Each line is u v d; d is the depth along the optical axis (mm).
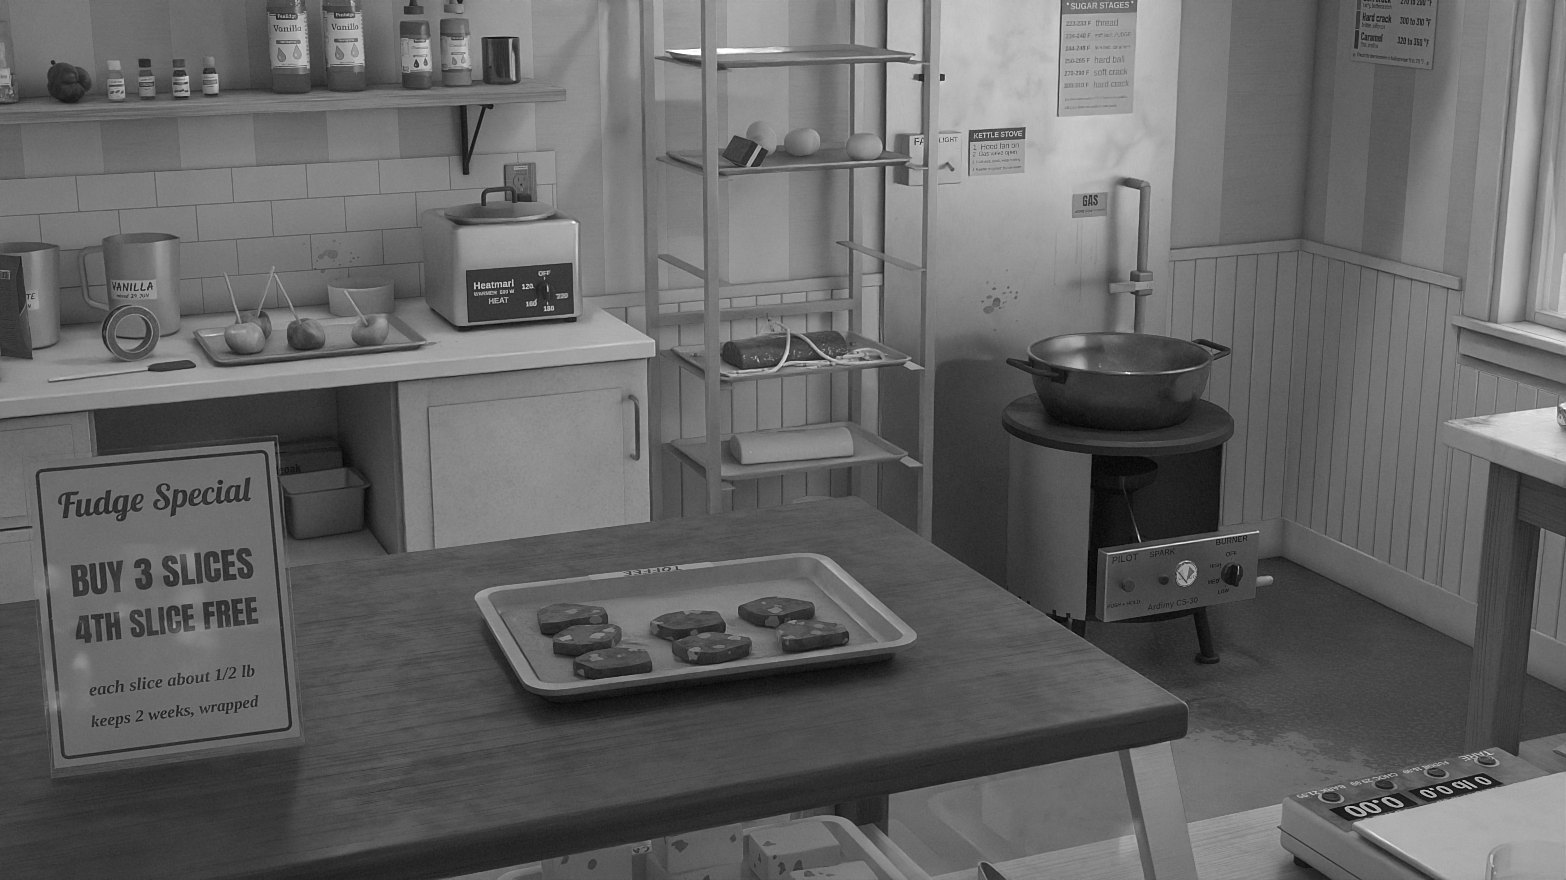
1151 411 4502
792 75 4636
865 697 1263
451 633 1372
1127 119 4994
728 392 4755
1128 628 4985
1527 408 4610
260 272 4258
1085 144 4964
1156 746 1270
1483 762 1903
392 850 1067
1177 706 1253
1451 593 4904
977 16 4766
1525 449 3434
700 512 4799
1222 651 4834
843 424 4805
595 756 1178
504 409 3912
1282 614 5080
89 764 1168
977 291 4941
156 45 4077
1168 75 5011
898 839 3881
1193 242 5179
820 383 4844
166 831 1085
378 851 1064
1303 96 5206
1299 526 5430
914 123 4767
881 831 1656
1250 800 4045
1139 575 4458
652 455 4651
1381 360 5061
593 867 1472
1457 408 4824
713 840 1502
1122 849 1872
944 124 4798
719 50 4452
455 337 4008
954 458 5028
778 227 4711
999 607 1421
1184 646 4866
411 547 3907
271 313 4236
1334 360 5230
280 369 3743
